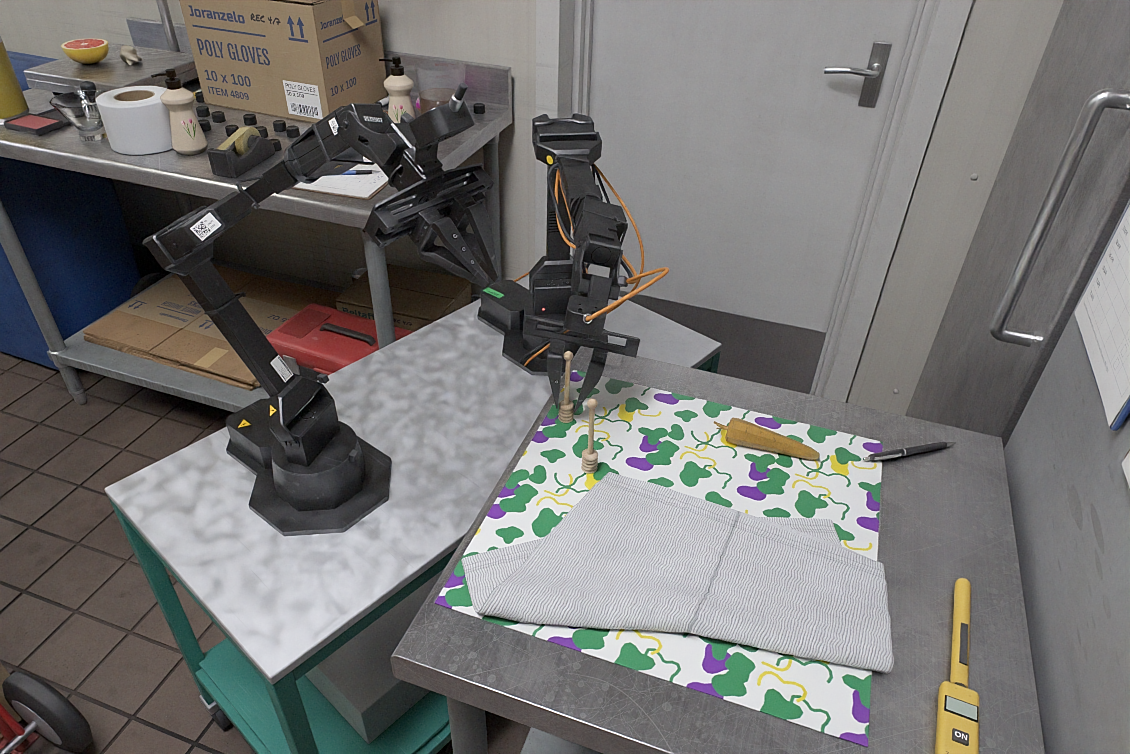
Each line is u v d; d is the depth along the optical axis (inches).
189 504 45.81
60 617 70.13
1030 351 43.91
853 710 28.50
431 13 79.03
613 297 38.90
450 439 50.93
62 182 88.80
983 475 38.73
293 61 71.91
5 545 76.53
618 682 29.25
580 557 33.57
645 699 28.73
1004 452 41.59
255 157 65.99
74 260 93.11
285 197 62.07
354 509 45.34
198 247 37.24
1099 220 38.19
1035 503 35.39
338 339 79.97
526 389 55.37
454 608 31.60
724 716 28.27
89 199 92.65
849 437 40.66
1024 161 55.42
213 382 85.20
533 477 37.72
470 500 46.63
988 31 63.73
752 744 27.47
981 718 28.46
